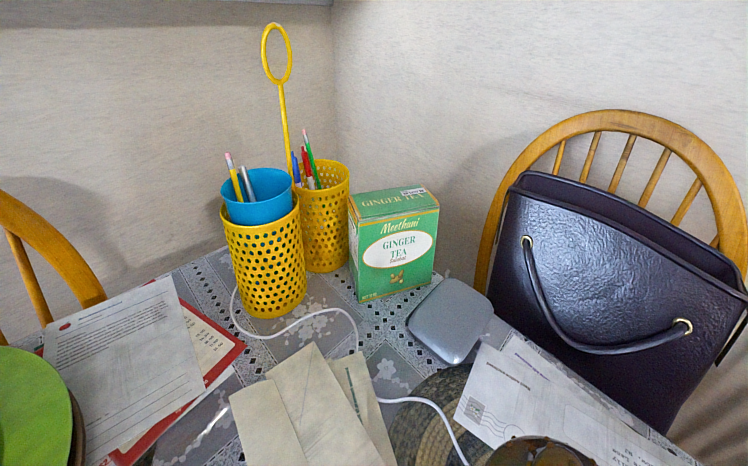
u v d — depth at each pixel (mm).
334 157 1274
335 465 275
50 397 265
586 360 467
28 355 294
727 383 625
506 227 538
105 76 661
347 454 282
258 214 349
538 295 487
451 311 397
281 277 404
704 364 402
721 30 490
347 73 1089
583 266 462
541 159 735
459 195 926
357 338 390
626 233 431
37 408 259
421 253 442
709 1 489
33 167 618
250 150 973
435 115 897
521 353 381
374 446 288
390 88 979
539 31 658
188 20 746
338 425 301
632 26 558
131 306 412
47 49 587
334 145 1253
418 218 412
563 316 481
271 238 361
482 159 839
